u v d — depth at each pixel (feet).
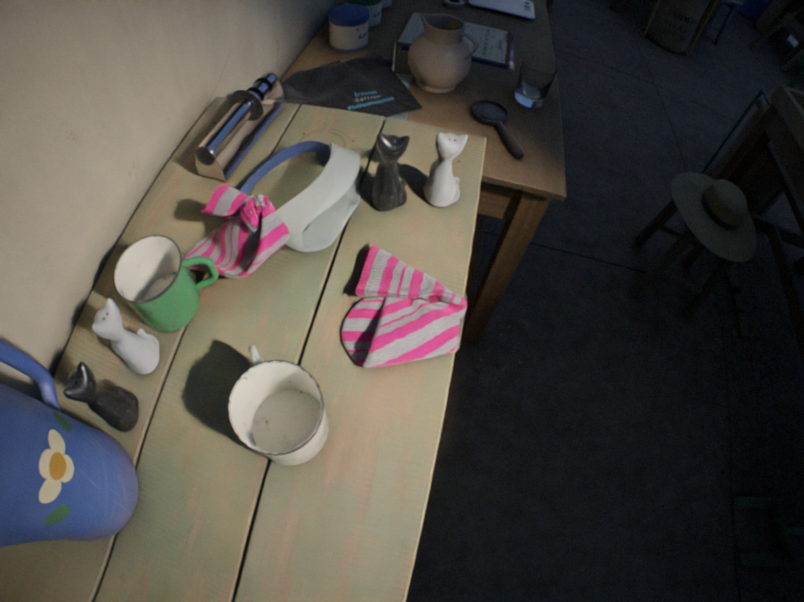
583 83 7.946
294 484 1.347
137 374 1.476
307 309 1.673
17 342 1.235
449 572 3.696
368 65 3.204
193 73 2.046
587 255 5.694
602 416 4.588
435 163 1.831
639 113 7.677
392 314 1.620
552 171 2.808
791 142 3.717
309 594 1.163
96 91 1.372
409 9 3.905
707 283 4.798
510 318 5.134
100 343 1.517
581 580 3.644
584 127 7.138
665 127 7.577
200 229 1.823
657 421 4.571
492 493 4.125
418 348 1.555
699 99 8.577
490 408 4.579
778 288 5.788
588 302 5.324
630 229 6.015
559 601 3.531
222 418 1.437
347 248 1.821
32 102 1.089
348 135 2.168
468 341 4.952
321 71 2.980
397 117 2.948
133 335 1.380
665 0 8.855
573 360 4.916
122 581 1.091
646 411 4.632
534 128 3.026
